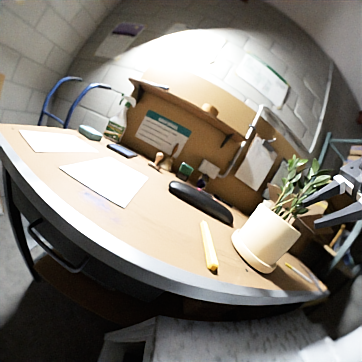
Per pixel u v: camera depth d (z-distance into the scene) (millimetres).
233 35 497
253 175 696
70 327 270
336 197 532
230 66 587
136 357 205
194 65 612
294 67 489
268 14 341
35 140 183
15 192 175
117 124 588
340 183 84
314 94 519
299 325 140
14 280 252
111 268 186
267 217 209
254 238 216
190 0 399
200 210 369
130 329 190
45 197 109
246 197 760
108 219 150
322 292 161
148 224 188
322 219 86
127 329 202
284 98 592
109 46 578
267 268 180
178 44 565
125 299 486
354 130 479
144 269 114
